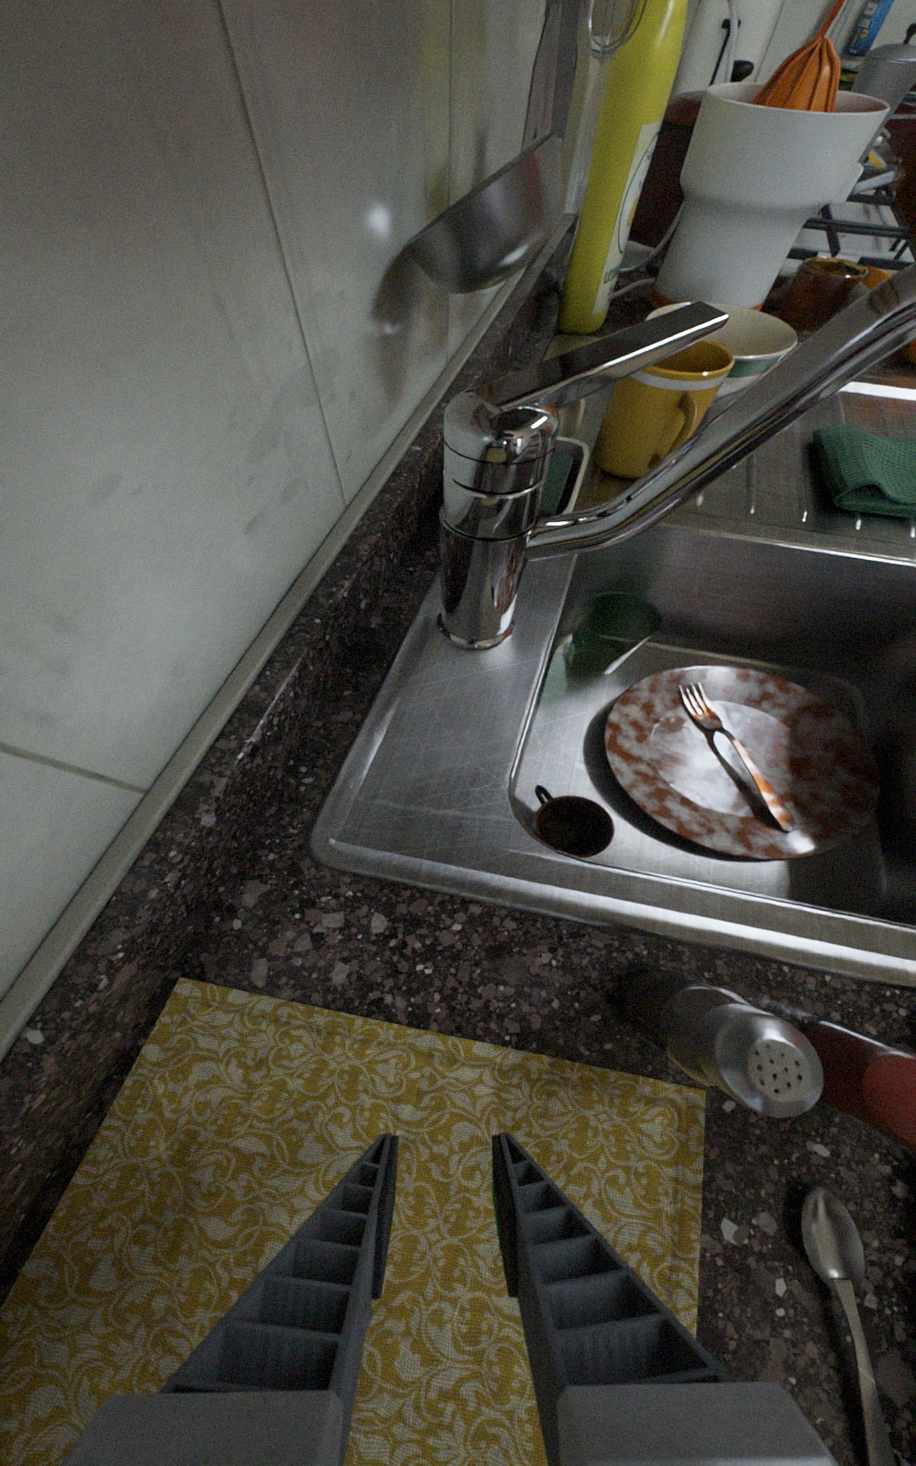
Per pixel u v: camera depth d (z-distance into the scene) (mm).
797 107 421
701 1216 181
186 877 199
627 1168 186
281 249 176
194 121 130
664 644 522
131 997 188
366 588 297
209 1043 202
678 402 349
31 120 98
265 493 213
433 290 318
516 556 230
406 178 242
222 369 167
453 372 383
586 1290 81
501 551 222
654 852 409
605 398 489
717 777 440
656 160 633
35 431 117
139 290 130
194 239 141
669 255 537
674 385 337
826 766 445
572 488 353
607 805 429
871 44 1377
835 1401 159
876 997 219
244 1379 70
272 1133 188
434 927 228
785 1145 192
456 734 279
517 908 233
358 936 225
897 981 220
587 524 211
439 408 364
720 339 474
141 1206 176
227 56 133
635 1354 72
